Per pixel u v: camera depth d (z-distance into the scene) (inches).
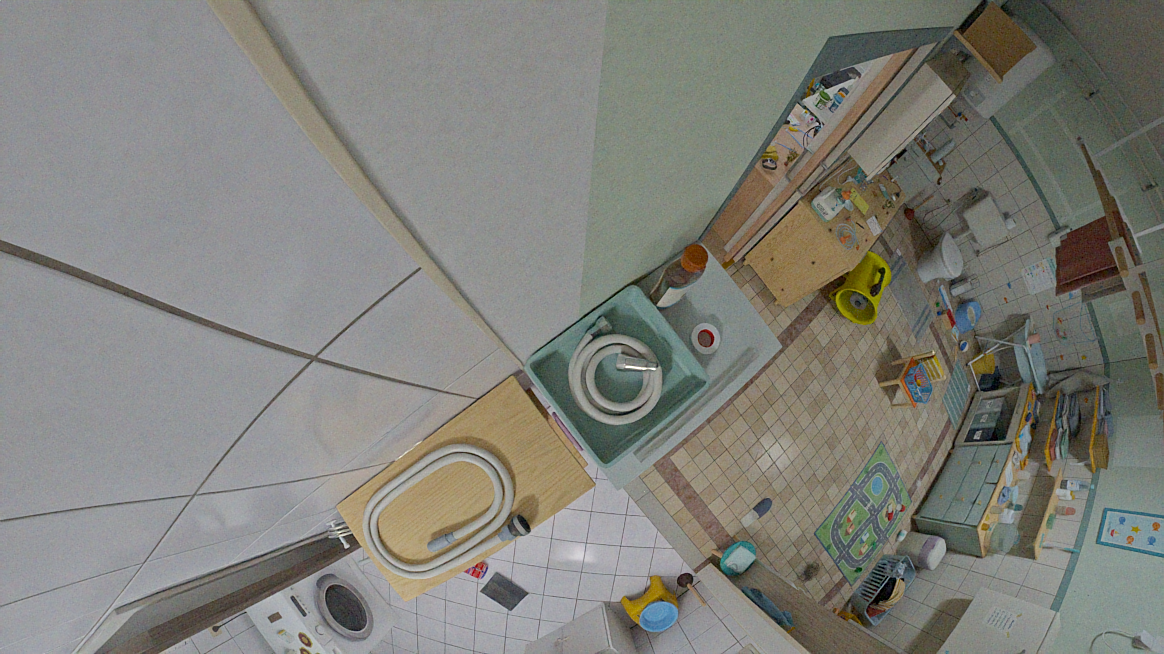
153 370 3.03
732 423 85.88
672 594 76.18
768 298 92.88
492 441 23.56
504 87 4.81
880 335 92.19
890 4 7.09
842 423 86.29
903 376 78.35
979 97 40.76
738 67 7.94
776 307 92.44
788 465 83.74
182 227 2.41
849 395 87.96
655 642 62.36
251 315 4.65
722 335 25.50
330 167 3.91
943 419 86.84
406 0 2.49
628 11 4.49
